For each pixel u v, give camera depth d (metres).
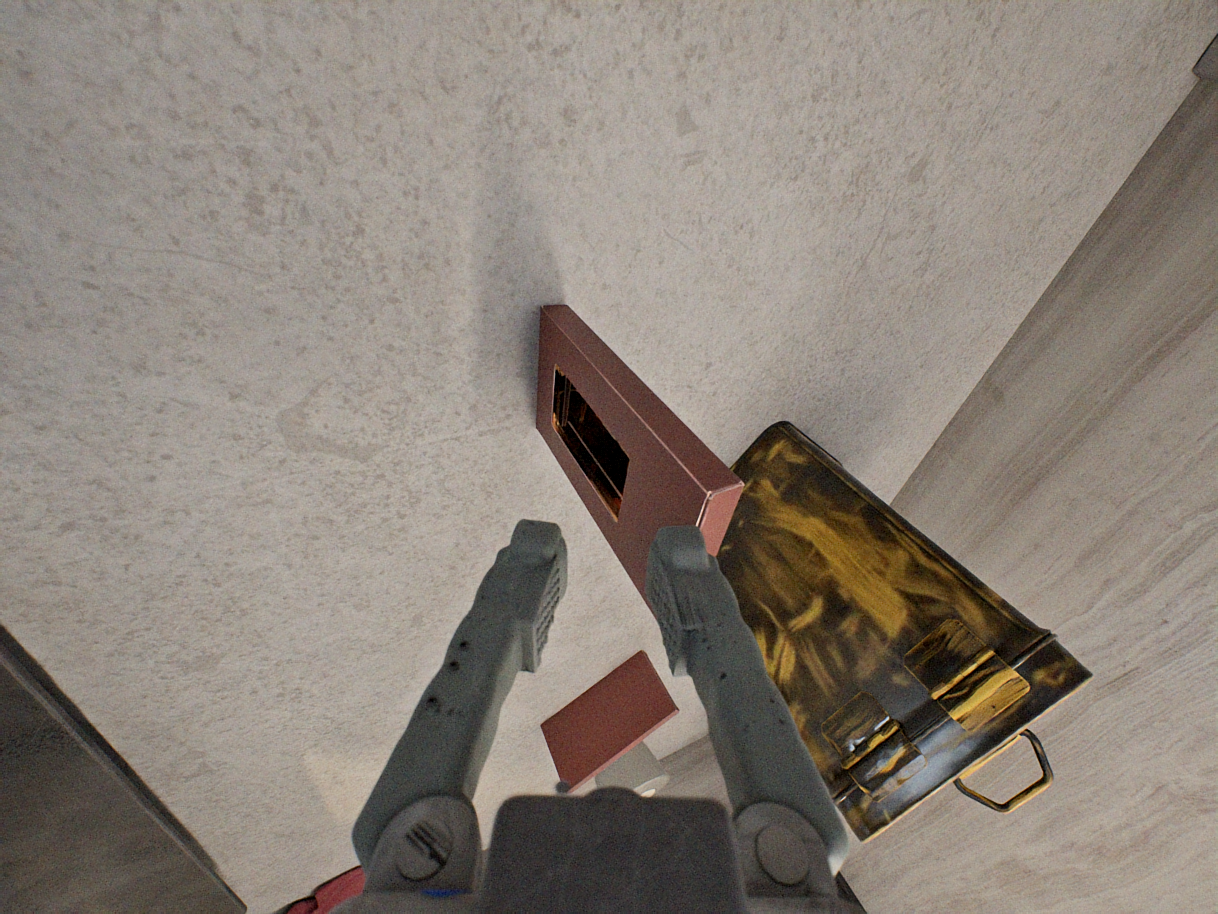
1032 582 0.574
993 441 0.589
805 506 0.402
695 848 0.061
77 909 0.334
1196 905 0.493
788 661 0.377
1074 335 0.513
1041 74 0.335
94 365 0.197
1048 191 0.421
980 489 0.608
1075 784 0.565
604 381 0.217
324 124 0.185
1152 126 0.432
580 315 0.285
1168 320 0.455
